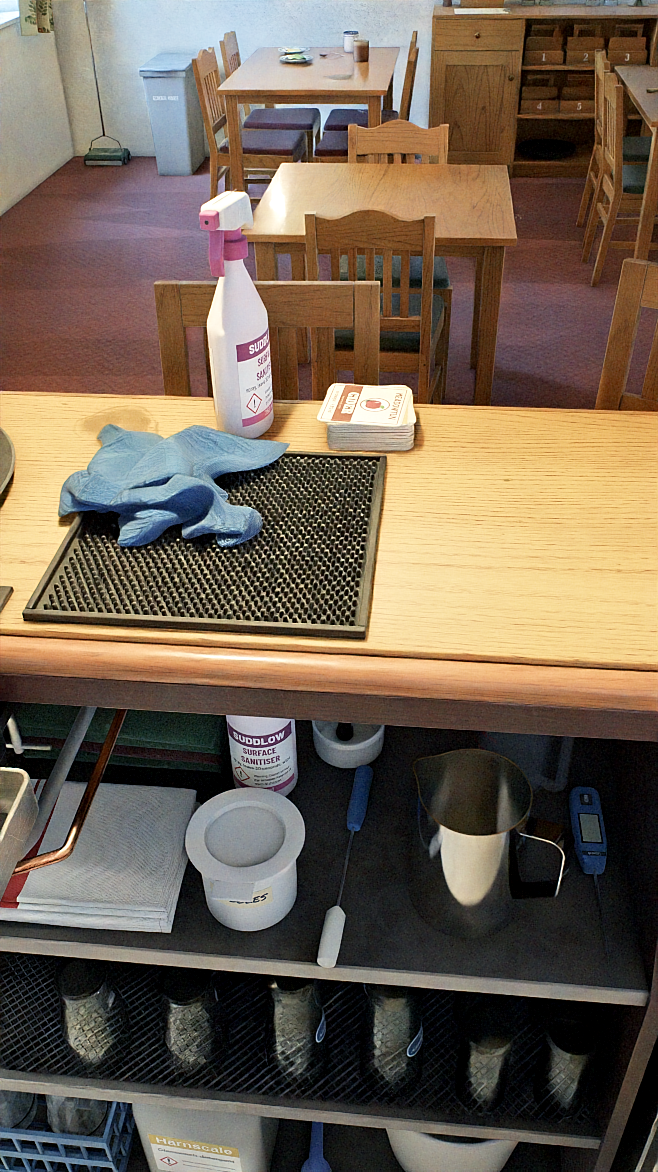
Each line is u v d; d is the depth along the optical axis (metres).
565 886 1.065
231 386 1.063
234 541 0.924
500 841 0.933
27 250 5.049
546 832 0.936
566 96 5.791
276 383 3.185
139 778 1.199
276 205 3.088
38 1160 1.447
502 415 1.150
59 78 6.272
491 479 1.036
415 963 0.995
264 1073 1.225
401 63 6.057
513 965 0.991
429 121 5.807
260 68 4.996
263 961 0.999
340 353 2.977
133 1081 1.219
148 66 5.771
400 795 1.171
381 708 0.832
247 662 0.816
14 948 1.033
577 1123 1.172
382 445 1.083
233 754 1.135
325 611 0.851
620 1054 1.077
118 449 1.039
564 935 1.017
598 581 0.891
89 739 1.192
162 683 0.842
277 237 2.866
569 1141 1.165
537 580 0.894
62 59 6.237
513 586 0.887
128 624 0.848
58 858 0.839
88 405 1.189
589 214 4.858
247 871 0.968
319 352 1.731
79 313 4.350
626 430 1.116
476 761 1.023
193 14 6.010
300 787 1.183
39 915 1.022
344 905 1.051
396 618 0.853
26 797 0.816
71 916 1.021
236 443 1.065
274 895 1.002
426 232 2.676
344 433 1.076
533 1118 1.177
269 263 2.946
